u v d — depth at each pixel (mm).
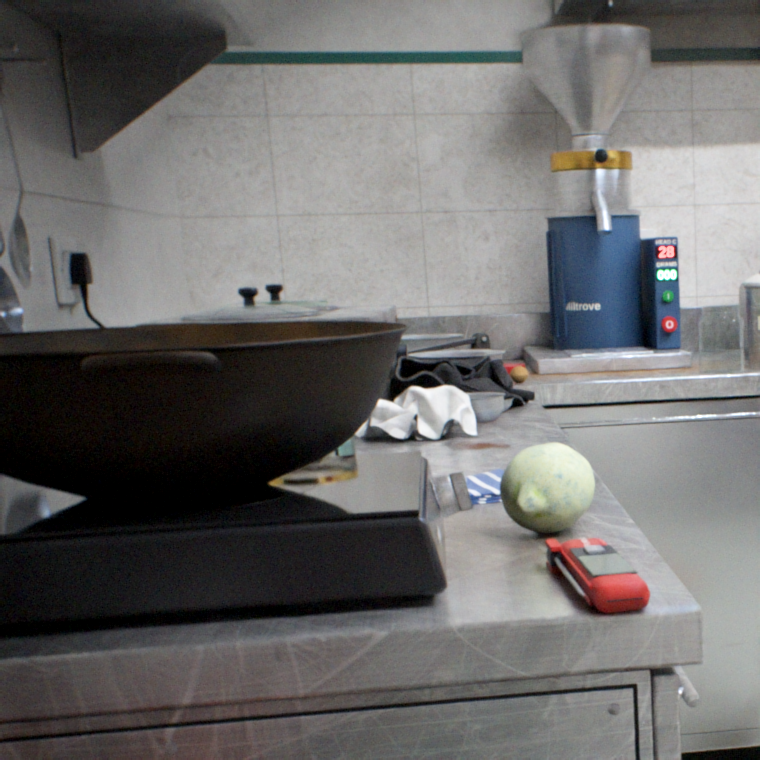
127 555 849
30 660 810
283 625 859
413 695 855
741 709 2628
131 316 2344
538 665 860
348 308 2151
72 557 844
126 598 855
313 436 909
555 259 2760
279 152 2874
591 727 877
